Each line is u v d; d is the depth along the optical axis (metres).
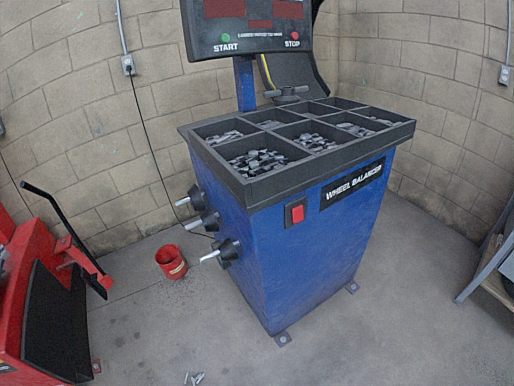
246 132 0.592
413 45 1.060
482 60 0.718
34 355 0.357
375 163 0.599
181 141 1.309
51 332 0.535
